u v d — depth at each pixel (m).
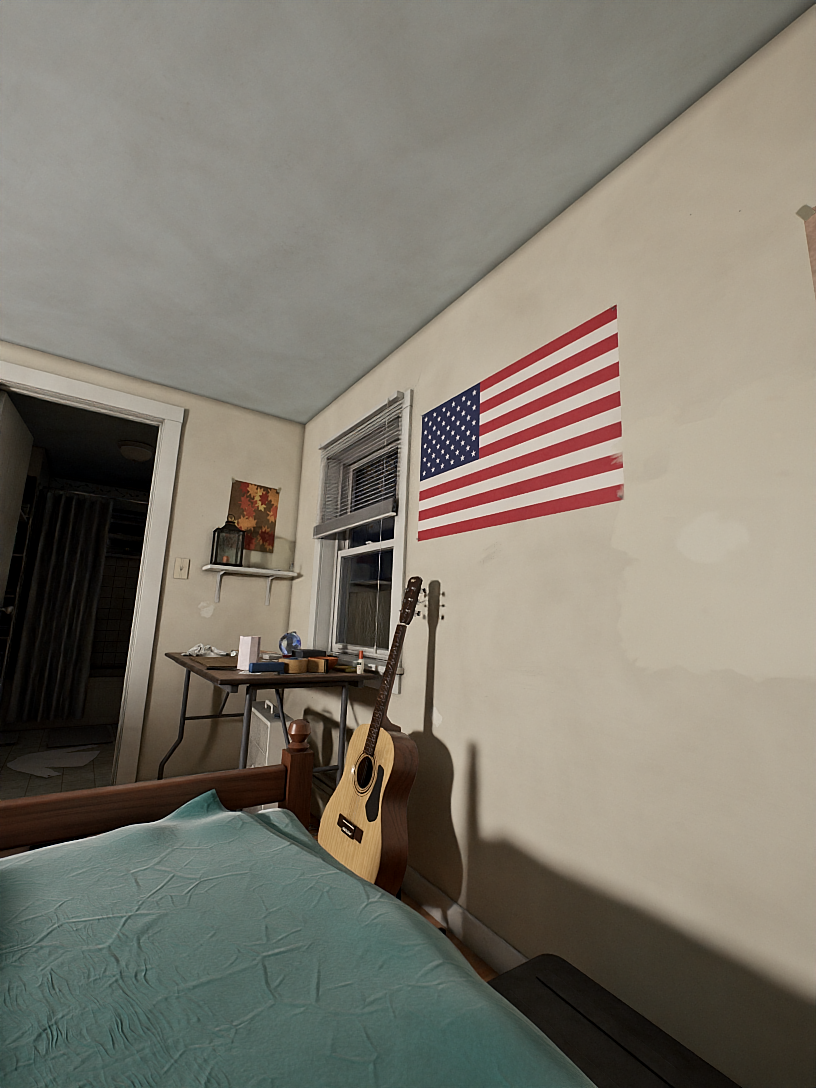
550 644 1.331
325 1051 0.470
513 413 1.574
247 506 2.953
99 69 1.165
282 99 1.215
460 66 1.126
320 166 1.390
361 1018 0.510
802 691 0.861
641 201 1.274
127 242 1.706
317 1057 0.463
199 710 2.663
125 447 3.679
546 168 1.368
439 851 1.595
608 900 1.103
